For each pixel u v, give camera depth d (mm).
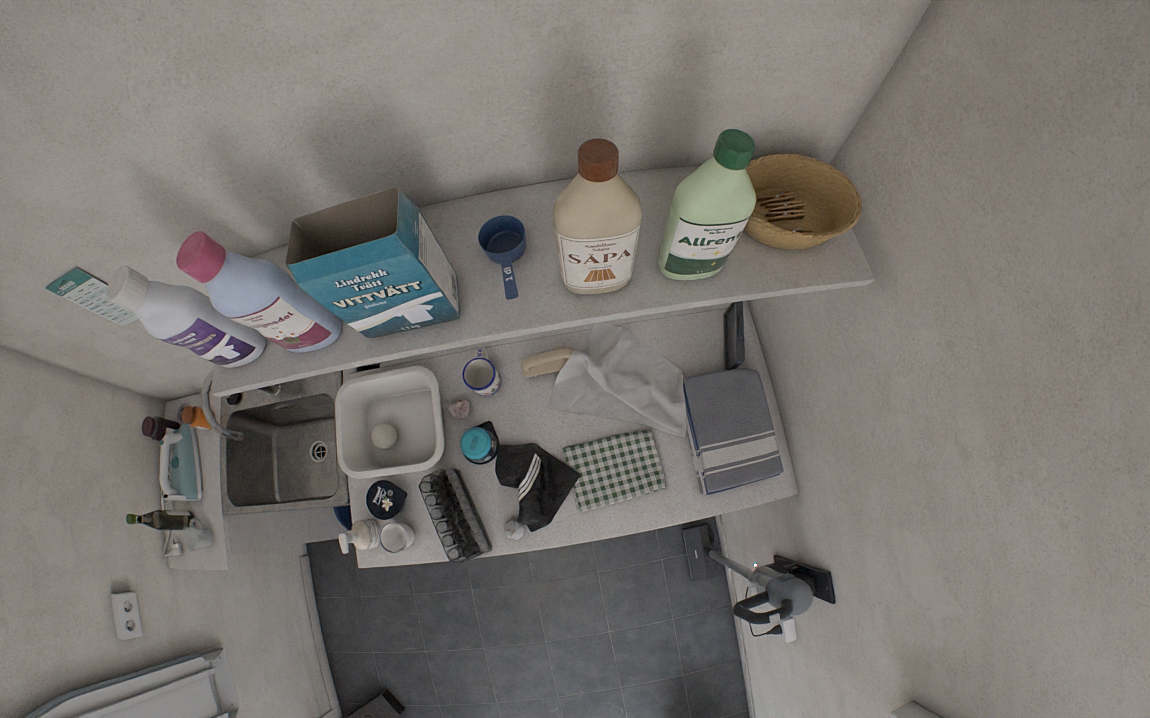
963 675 457
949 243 468
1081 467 296
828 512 926
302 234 421
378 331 562
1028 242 338
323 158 486
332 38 325
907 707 560
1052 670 291
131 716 549
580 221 433
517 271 609
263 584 1434
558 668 1713
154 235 474
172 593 939
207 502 1031
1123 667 195
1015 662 357
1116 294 236
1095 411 277
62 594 529
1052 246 306
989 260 405
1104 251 241
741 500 1071
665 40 425
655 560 1859
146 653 735
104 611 647
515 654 1728
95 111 244
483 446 1045
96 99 233
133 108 274
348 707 1601
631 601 1806
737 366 1089
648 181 657
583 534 1047
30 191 263
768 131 601
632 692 1681
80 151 272
